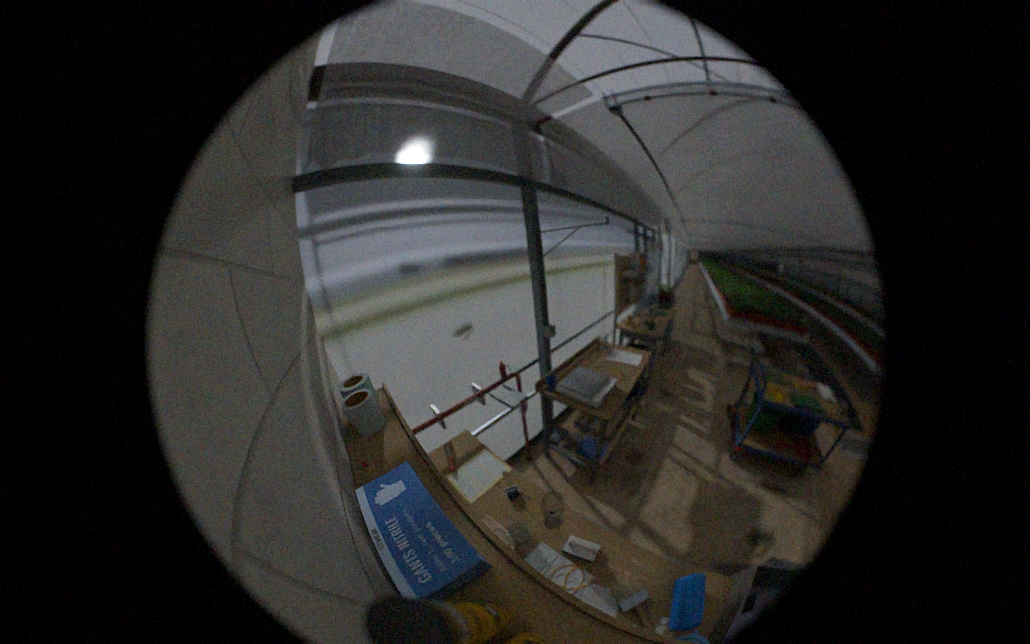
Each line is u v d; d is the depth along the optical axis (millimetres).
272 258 258
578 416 1961
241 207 95
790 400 713
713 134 588
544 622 106
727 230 4305
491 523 620
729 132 468
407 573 140
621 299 2382
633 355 1768
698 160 1061
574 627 92
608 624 84
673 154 1112
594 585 344
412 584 126
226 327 91
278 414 172
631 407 2013
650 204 3105
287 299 348
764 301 2424
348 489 279
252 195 119
